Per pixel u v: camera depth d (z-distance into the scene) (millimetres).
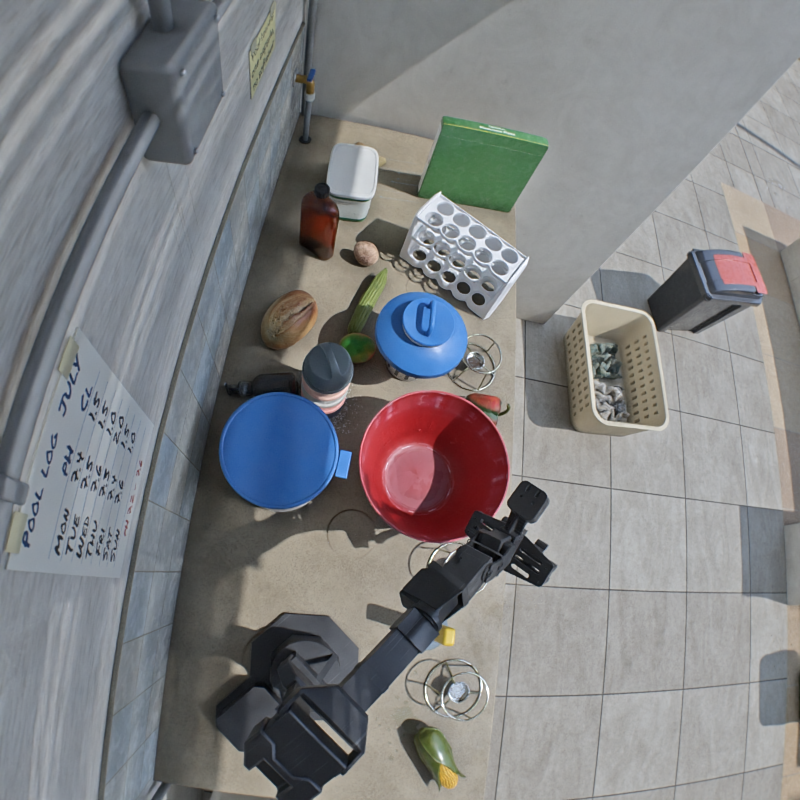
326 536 972
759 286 2077
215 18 384
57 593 408
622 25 947
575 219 1624
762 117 3676
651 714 1851
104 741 535
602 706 1827
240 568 919
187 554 906
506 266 1067
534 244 1787
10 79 224
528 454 2105
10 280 281
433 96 1234
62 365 371
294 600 921
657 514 2147
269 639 881
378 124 1348
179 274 648
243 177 848
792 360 2686
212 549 919
